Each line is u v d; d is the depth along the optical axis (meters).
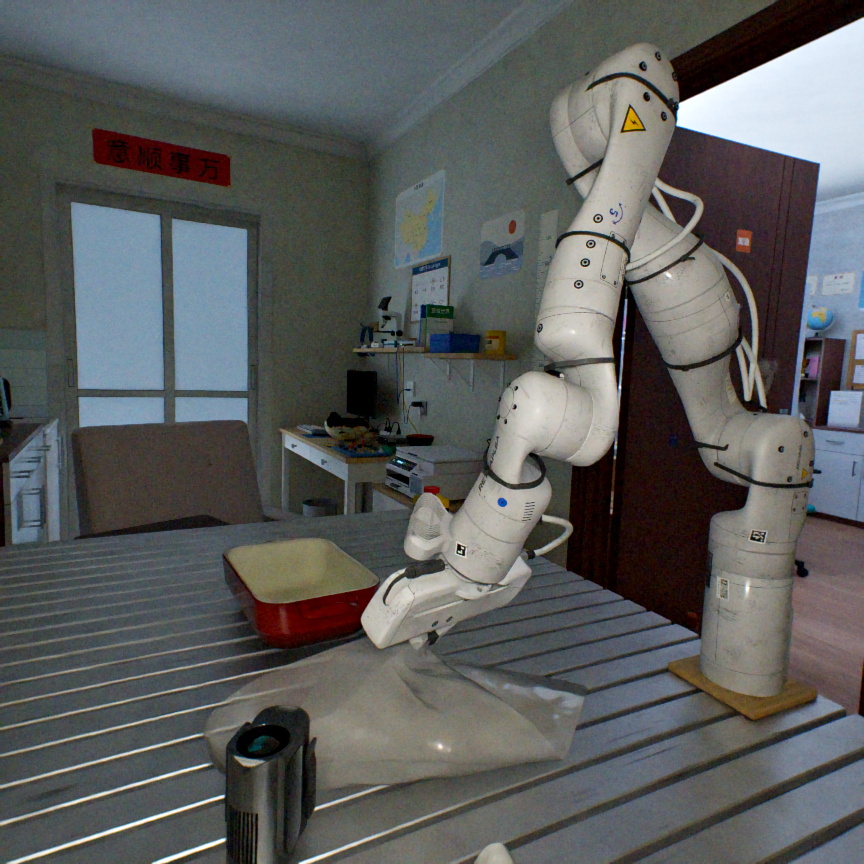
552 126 0.596
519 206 2.504
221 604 0.926
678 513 2.326
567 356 0.529
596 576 2.227
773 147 4.067
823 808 0.546
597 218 0.521
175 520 1.859
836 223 5.238
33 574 1.038
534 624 0.893
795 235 2.433
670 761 0.596
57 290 3.232
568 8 2.225
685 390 0.697
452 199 3.002
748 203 2.296
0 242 3.109
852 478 4.801
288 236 3.771
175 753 0.582
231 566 0.864
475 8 2.396
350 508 2.771
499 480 0.521
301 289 3.845
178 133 3.427
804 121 3.655
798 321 2.504
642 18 1.920
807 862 0.486
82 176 3.229
